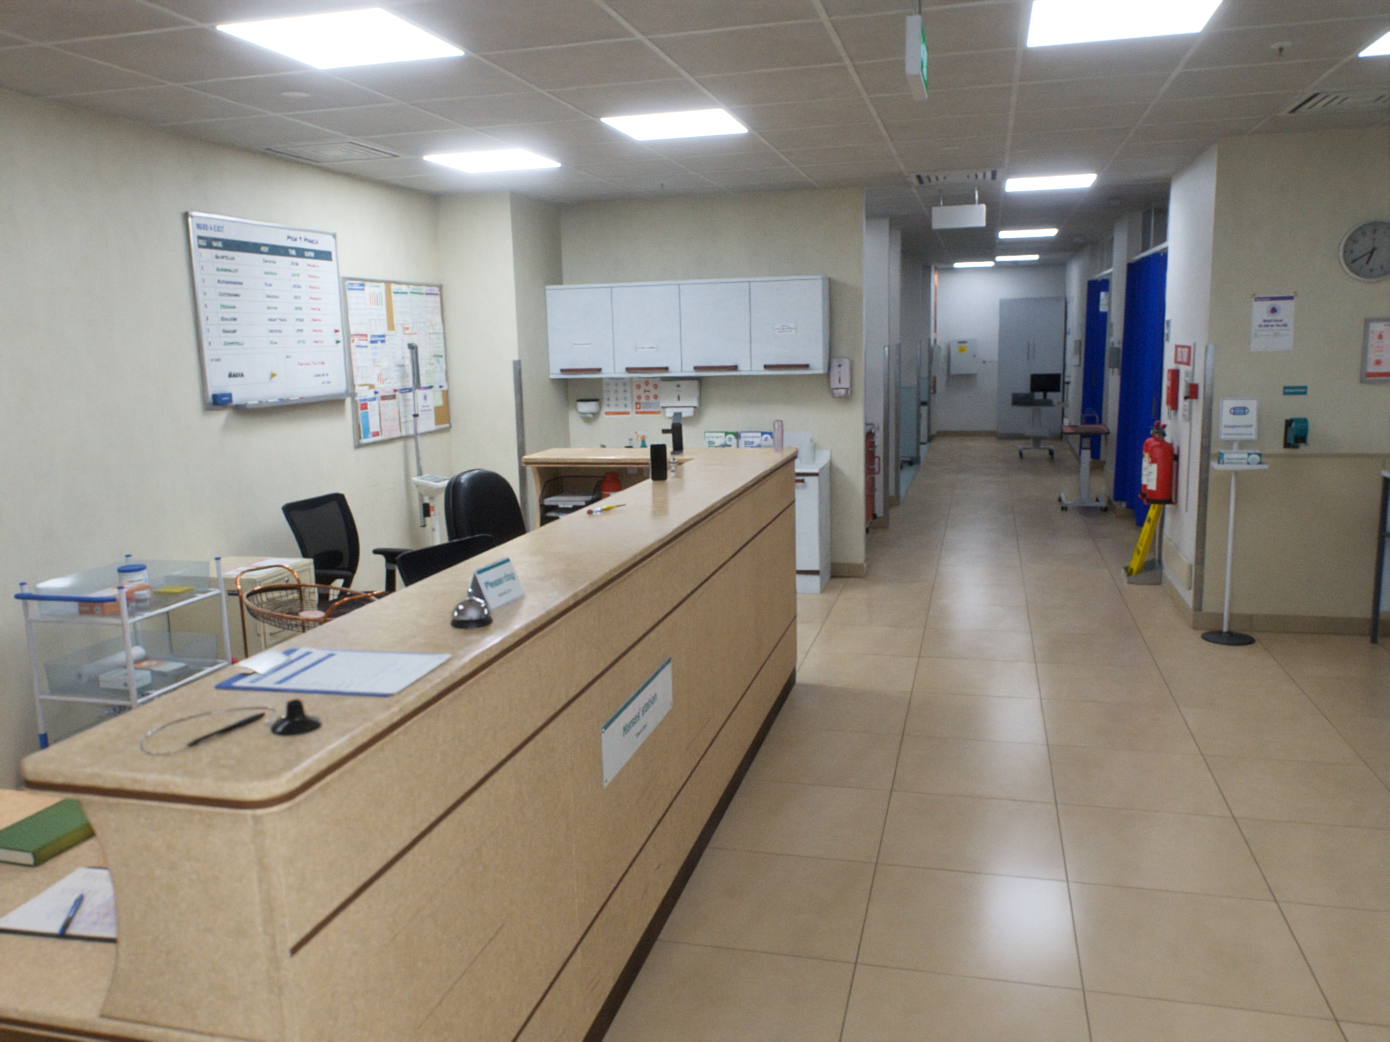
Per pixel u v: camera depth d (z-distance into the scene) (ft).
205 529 16.999
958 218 25.136
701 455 16.937
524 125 16.440
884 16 11.251
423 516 22.671
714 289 24.426
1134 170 23.009
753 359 24.470
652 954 10.277
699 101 15.089
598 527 10.725
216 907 4.930
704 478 14.196
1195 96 15.648
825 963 10.055
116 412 15.216
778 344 24.272
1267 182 19.169
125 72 12.683
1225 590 20.476
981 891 11.265
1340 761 14.327
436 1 10.359
